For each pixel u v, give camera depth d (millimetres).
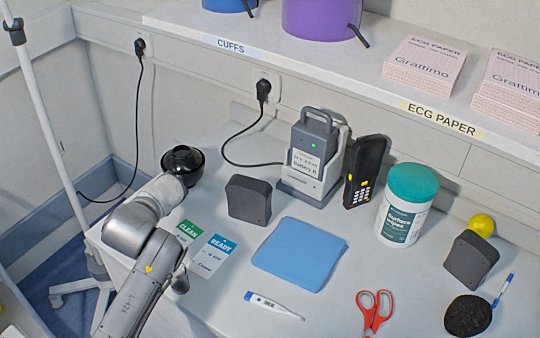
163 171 994
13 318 1368
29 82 1056
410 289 833
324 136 902
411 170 853
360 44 709
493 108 544
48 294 1785
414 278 854
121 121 1707
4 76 1305
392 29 768
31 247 1680
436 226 961
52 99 1526
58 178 1708
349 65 648
